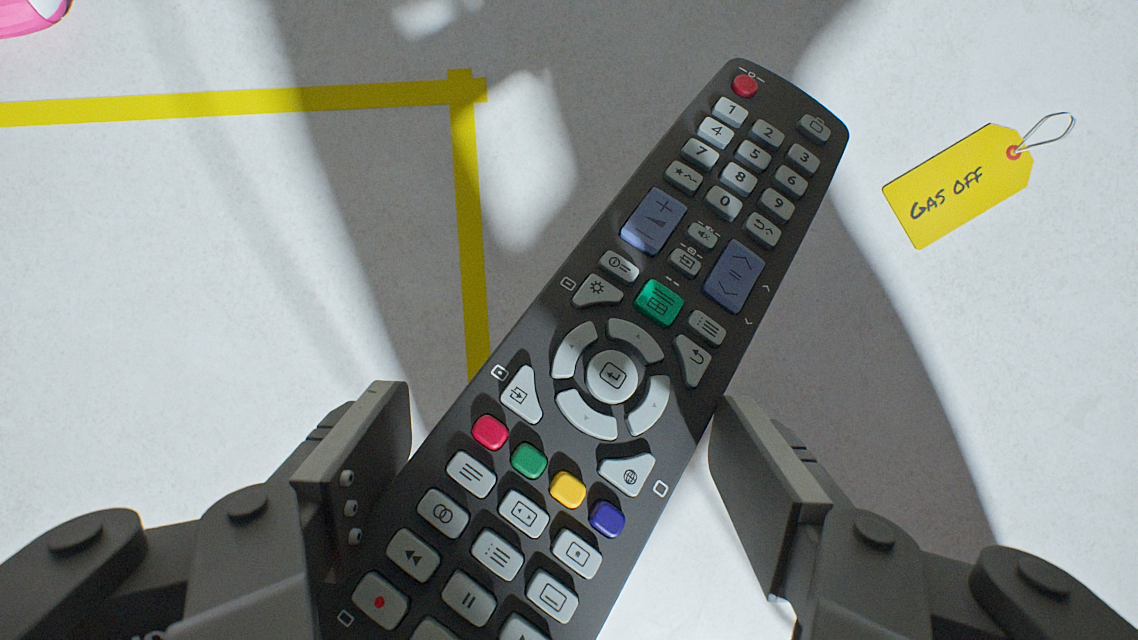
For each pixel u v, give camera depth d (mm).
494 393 100
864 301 277
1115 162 276
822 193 136
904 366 278
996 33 274
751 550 86
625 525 95
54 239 276
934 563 67
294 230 276
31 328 277
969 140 274
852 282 277
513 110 275
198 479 279
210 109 274
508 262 276
